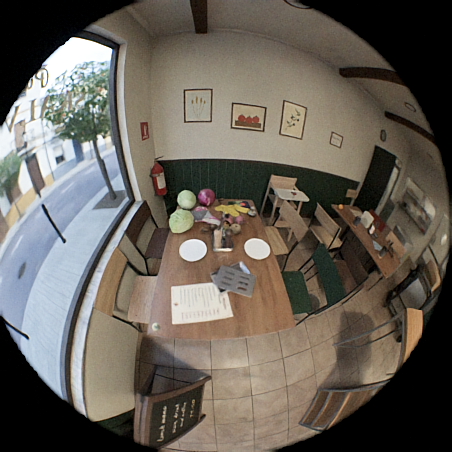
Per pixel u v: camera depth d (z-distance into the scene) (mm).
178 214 958
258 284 736
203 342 995
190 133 1529
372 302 979
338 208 1437
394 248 931
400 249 806
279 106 1288
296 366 717
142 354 813
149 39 492
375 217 1371
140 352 825
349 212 1387
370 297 1053
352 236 2081
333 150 1600
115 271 781
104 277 662
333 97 1025
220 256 888
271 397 496
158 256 1207
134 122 993
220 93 1212
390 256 752
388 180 1202
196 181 1959
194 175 1898
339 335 837
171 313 594
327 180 1954
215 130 1523
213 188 2047
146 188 1488
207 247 942
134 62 569
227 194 2122
